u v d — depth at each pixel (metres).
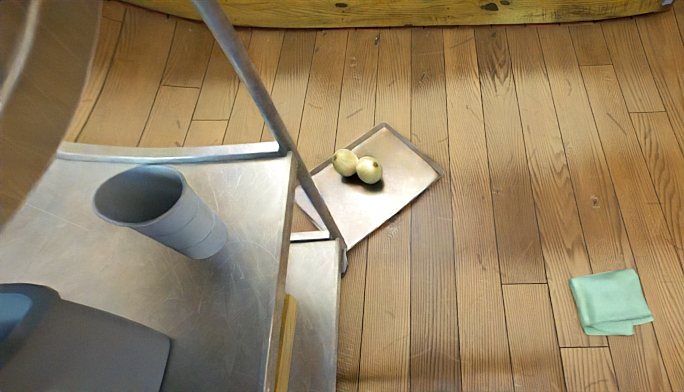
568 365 0.972
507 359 0.979
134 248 0.547
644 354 0.983
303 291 0.854
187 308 0.507
